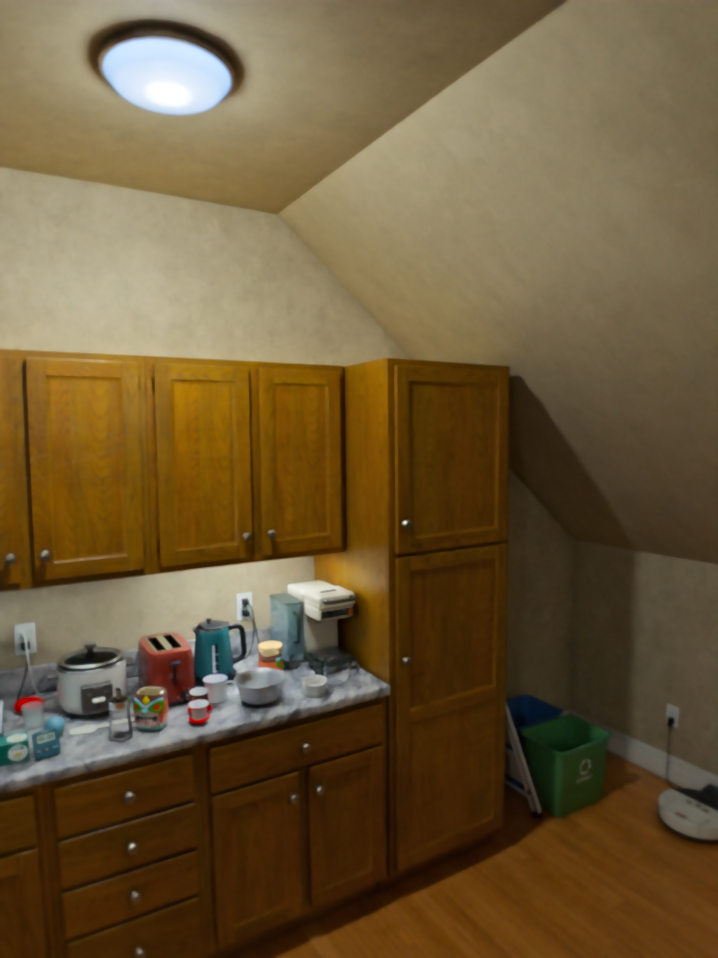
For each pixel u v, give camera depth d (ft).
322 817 7.259
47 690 7.459
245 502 7.600
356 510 8.210
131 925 6.158
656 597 10.827
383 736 7.647
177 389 7.116
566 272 6.555
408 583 7.700
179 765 6.333
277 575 9.056
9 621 7.286
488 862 8.707
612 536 11.214
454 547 8.137
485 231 6.729
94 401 6.664
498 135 5.615
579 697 12.371
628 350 6.999
